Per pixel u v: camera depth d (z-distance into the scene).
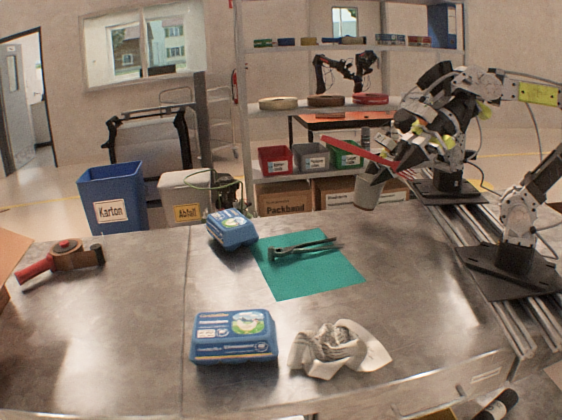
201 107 3.007
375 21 5.285
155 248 1.068
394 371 0.624
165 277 0.930
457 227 1.102
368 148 2.770
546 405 1.029
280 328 0.751
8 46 4.663
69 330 0.730
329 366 0.605
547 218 1.115
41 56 4.413
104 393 0.579
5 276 0.627
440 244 1.018
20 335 0.696
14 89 5.598
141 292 0.871
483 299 0.781
